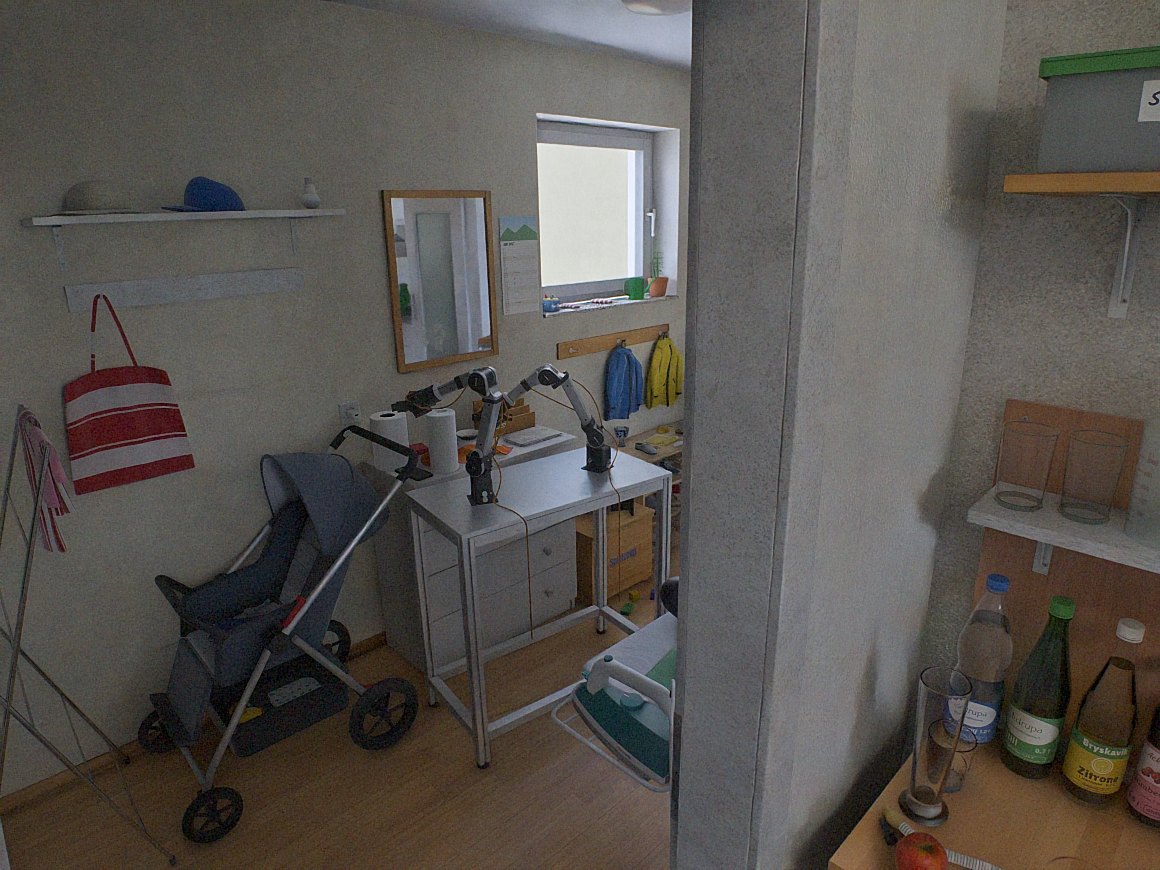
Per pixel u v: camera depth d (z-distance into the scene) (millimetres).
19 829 2044
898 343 885
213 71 2123
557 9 2493
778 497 751
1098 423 960
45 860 1941
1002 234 1008
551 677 2779
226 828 2036
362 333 2662
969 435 1105
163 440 2185
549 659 2893
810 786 994
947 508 1156
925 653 1238
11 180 1831
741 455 774
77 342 2021
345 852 1995
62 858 1950
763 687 824
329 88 2383
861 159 722
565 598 3182
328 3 2318
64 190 1921
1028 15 921
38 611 2080
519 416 3083
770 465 750
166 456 2200
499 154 2928
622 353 3600
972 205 981
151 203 2082
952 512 1151
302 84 2318
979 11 871
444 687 2510
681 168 3751
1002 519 942
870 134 725
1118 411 950
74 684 2188
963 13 836
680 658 933
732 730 875
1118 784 973
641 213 3842
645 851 1992
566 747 2404
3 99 1781
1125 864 896
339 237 2521
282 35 2240
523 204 3068
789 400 716
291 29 2255
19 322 1910
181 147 2107
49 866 1922
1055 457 1010
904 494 1013
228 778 2267
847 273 749
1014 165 976
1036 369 1015
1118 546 851
